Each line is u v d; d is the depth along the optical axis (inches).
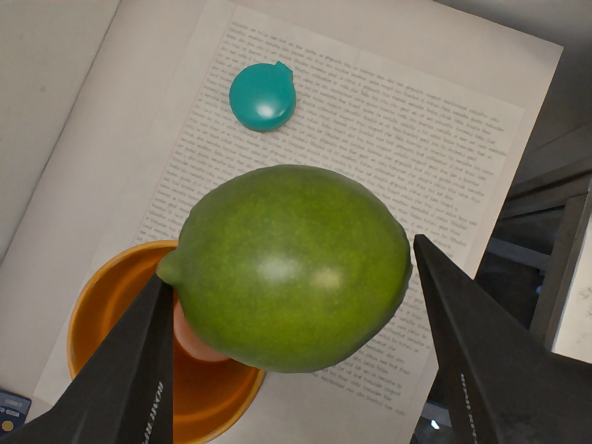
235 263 3.80
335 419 15.58
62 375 16.41
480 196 15.91
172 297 4.89
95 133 17.17
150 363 4.08
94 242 16.79
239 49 17.05
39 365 16.52
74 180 17.06
